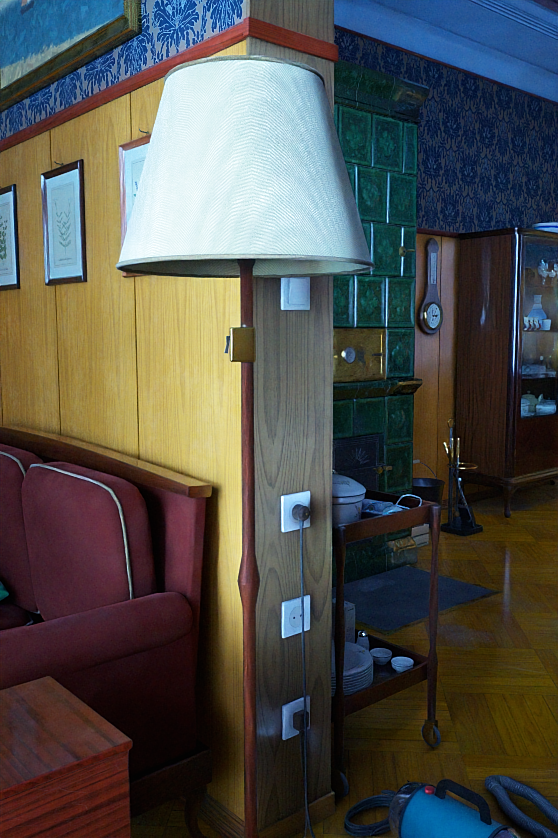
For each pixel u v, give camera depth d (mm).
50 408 2489
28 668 1484
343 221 1203
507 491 5024
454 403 5312
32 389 2585
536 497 5662
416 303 4967
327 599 1895
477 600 3511
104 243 2140
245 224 1126
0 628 2115
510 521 4959
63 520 1844
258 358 1691
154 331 1979
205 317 1805
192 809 1815
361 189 3632
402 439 3967
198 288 1818
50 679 1382
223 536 1819
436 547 2213
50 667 1515
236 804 1865
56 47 2297
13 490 2124
